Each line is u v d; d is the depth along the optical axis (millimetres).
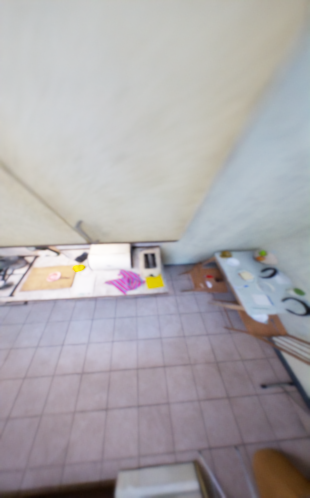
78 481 796
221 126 149
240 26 93
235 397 1036
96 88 117
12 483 790
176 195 251
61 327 1359
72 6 83
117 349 1238
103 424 941
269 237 1062
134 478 776
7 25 88
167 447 879
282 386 1061
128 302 1543
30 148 160
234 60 106
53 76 109
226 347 1256
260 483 767
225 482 798
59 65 104
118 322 1396
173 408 995
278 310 897
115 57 102
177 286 1689
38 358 1188
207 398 1031
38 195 233
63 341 1277
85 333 1324
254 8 87
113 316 1436
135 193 240
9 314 1441
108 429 927
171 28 92
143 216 313
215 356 1209
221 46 100
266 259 1174
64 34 92
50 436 905
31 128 141
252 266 1151
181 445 885
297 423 952
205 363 1174
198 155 179
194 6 85
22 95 118
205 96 125
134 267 970
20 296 812
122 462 840
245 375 1123
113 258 876
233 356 1210
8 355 1201
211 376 1117
